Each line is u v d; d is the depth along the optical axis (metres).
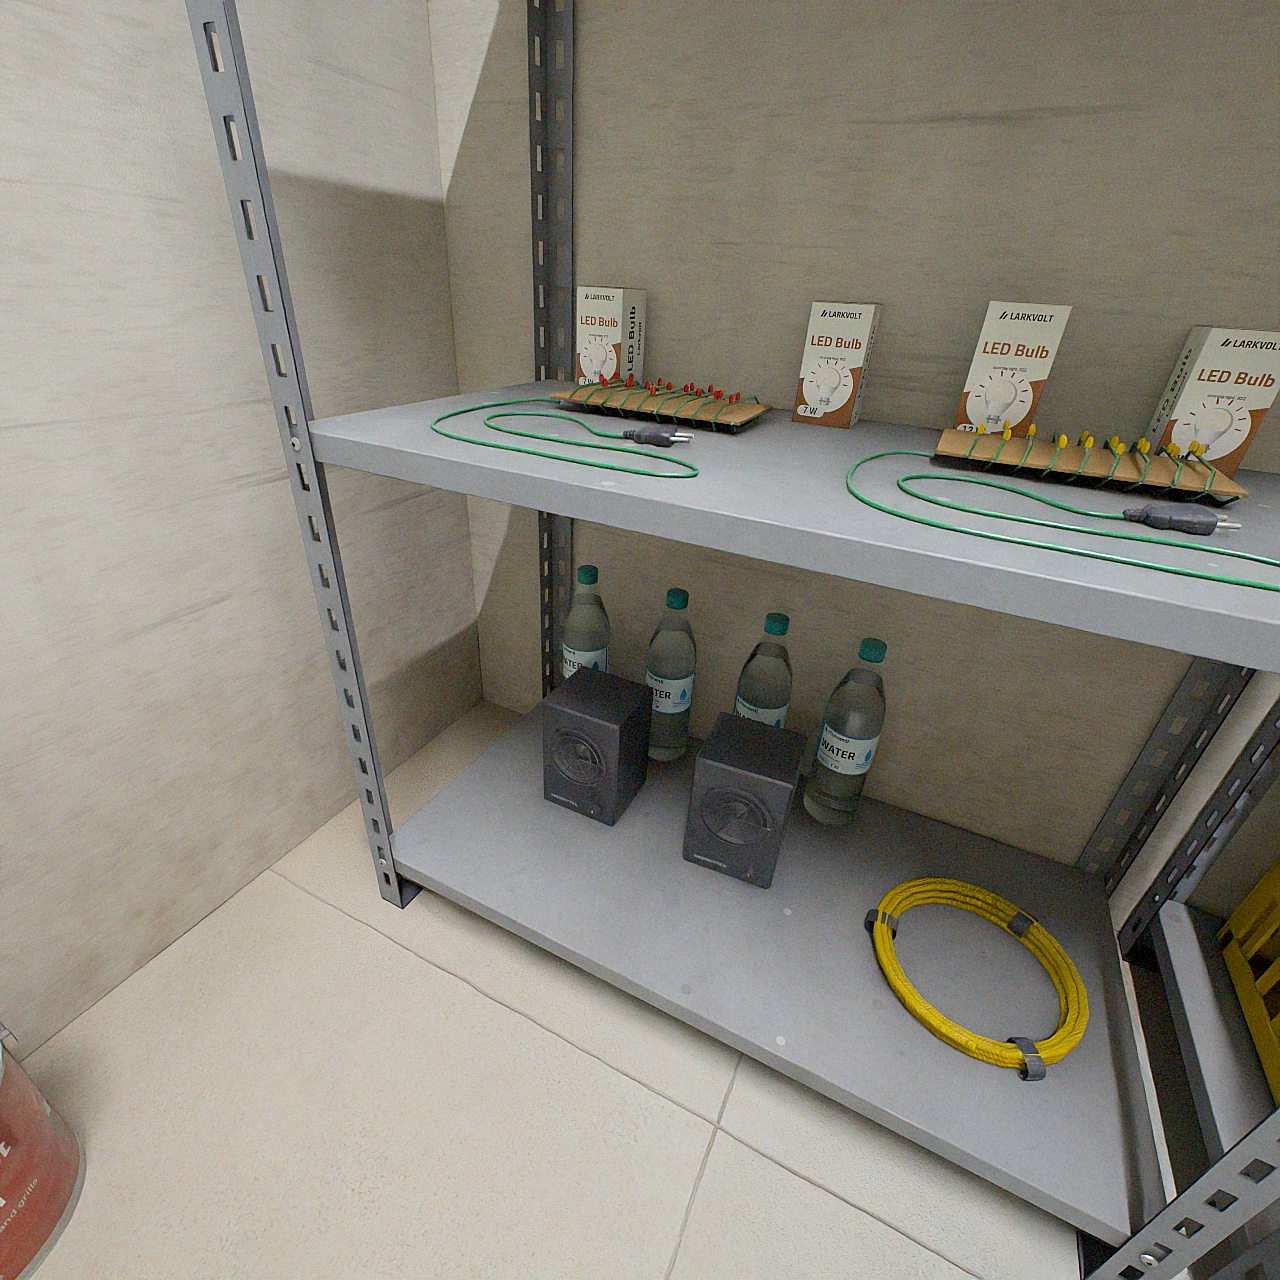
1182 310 0.608
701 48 0.688
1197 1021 0.699
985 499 0.480
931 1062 0.647
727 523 0.423
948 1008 0.697
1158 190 0.581
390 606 1.010
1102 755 0.816
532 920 0.765
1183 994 0.726
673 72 0.709
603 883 0.817
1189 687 0.729
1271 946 0.755
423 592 1.070
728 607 0.968
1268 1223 0.546
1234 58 0.530
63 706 0.638
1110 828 0.839
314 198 0.729
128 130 0.565
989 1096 0.622
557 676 1.180
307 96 0.693
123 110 0.558
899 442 0.651
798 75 0.661
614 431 0.625
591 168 0.789
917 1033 0.672
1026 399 0.617
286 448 0.582
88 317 0.574
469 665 1.245
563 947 0.742
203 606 0.739
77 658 0.638
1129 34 0.549
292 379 0.541
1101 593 0.343
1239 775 0.731
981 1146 0.585
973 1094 0.623
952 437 0.605
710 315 0.801
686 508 0.432
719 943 0.751
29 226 0.524
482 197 0.867
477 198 0.871
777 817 0.759
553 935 0.749
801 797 0.975
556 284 0.861
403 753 1.135
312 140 0.710
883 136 0.652
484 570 1.164
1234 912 0.760
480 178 0.857
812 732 0.997
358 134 0.756
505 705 1.299
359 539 0.918
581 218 0.821
